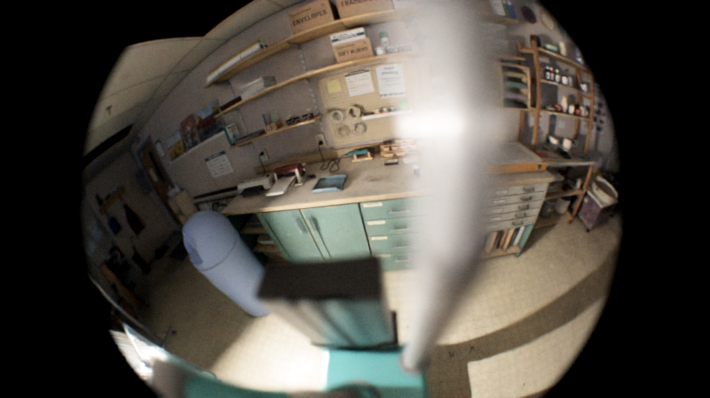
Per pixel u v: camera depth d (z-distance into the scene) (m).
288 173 1.446
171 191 2.099
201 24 0.597
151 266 2.384
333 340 0.401
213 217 1.113
